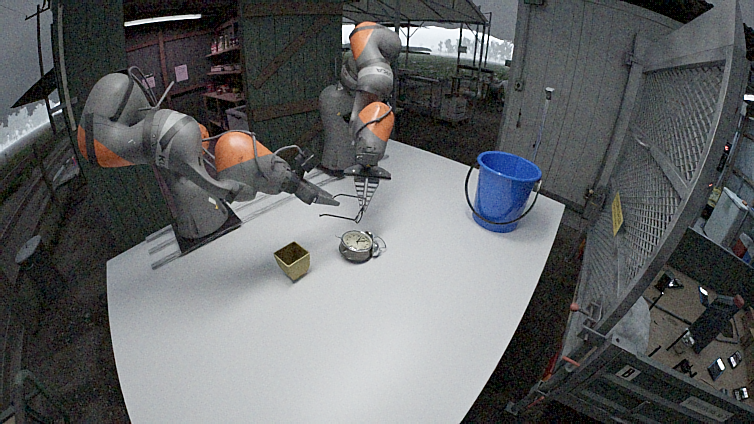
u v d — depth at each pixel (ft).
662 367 1.288
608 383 1.714
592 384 1.896
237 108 8.533
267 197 3.929
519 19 7.033
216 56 11.524
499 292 2.585
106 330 3.506
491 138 15.089
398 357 1.993
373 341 2.112
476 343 2.097
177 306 2.127
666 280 2.993
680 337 1.999
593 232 4.394
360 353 2.009
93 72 2.756
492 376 3.943
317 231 3.324
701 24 0.767
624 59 5.350
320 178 4.525
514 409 2.807
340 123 4.265
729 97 0.601
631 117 3.344
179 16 7.575
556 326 4.715
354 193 4.142
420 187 4.389
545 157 8.656
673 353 2.100
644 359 1.417
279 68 6.175
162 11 6.853
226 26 9.770
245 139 1.831
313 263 2.854
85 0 1.792
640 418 1.478
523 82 7.947
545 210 3.969
